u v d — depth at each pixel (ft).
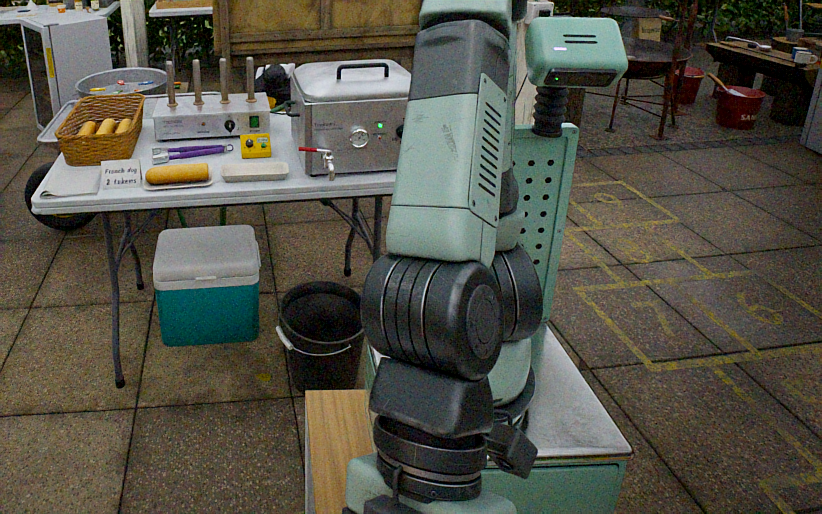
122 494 4.594
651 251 7.486
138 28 17.171
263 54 10.069
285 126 6.355
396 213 1.240
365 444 2.678
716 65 15.969
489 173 1.230
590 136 11.395
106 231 5.500
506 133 1.701
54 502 4.526
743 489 4.291
